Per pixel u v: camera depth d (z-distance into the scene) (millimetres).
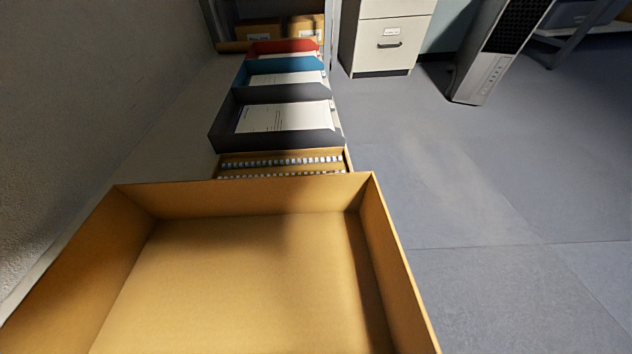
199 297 295
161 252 345
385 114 1096
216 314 279
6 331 190
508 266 551
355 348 248
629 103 1043
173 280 313
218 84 824
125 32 596
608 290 501
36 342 210
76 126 454
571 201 675
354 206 365
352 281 298
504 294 507
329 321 267
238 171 469
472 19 1280
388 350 245
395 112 1104
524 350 436
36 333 210
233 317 276
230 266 323
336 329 261
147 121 663
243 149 510
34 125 383
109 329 274
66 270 239
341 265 315
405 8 1115
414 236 622
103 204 287
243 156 496
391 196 728
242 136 478
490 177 763
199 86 821
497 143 890
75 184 446
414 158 854
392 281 239
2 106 343
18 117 362
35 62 389
